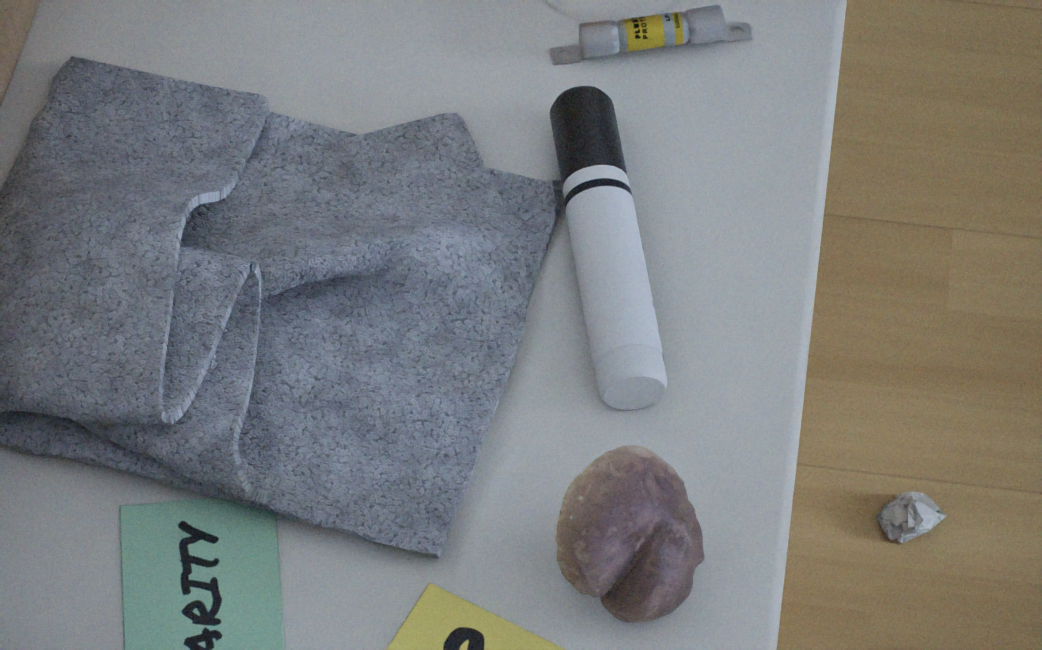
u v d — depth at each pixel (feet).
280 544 3.268
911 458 6.132
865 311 6.332
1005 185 6.510
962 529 6.039
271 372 3.346
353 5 3.685
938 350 6.276
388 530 3.234
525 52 3.641
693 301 3.438
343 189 3.501
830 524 6.048
